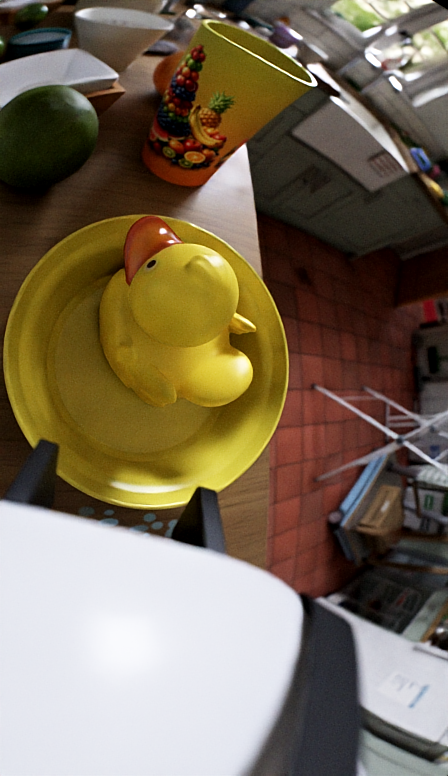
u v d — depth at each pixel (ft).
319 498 4.985
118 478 0.388
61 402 0.432
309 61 1.291
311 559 4.900
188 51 0.229
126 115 0.515
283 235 4.888
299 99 1.867
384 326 6.605
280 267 4.760
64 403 0.437
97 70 0.327
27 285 0.300
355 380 5.673
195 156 0.476
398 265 7.779
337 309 5.510
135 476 0.416
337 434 5.277
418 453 3.015
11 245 0.410
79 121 0.276
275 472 4.465
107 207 0.503
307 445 4.836
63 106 0.240
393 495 4.745
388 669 2.235
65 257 0.345
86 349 0.458
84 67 0.321
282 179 3.507
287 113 2.135
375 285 6.576
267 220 4.718
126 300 0.380
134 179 0.532
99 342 0.469
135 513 0.511
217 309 0.294
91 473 0.362
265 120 0.374
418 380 7.425
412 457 6.997
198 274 0.267
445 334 6.783
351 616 3.974
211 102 0.319
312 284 5.160
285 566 4.551
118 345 0.388
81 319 0.454
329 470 5.136
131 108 0.521
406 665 2.141
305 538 4.799
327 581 5.207
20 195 0.408
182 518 0.200
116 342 0.387
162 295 0.283
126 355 0.390
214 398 0.405
